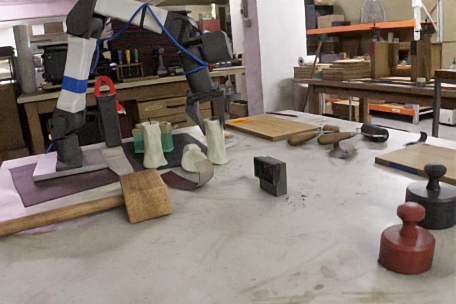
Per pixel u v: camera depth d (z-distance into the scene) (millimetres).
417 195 507
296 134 1025
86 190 786
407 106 4867
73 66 874
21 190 813
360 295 383
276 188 670
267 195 687
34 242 559
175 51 2765
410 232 414
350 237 508
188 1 8398
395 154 815
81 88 899
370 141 995
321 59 6212
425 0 4776
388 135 970
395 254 408
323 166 822
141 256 505
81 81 889
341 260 455
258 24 3899
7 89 2308
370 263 440
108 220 629
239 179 785
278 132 1121
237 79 7468
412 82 2533
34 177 862
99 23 869
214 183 773
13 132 2383
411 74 2564
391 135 1041
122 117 2472
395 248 407
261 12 3884
